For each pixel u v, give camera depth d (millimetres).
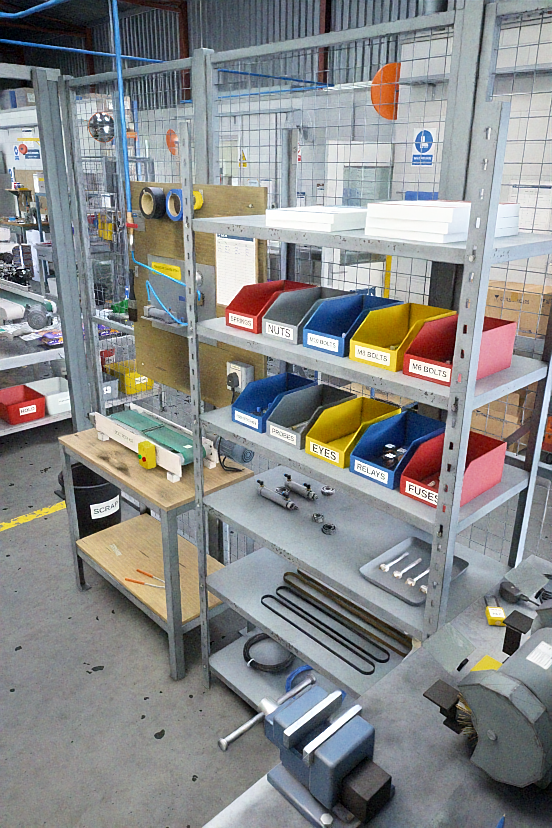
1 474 4047
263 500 2131
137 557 2771
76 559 2891
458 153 1614
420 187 4937
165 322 2538
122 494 3548
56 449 4410
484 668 1158
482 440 1626
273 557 2380
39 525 3481
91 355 3371
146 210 2450
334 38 1808
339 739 974
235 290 2261
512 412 4308
